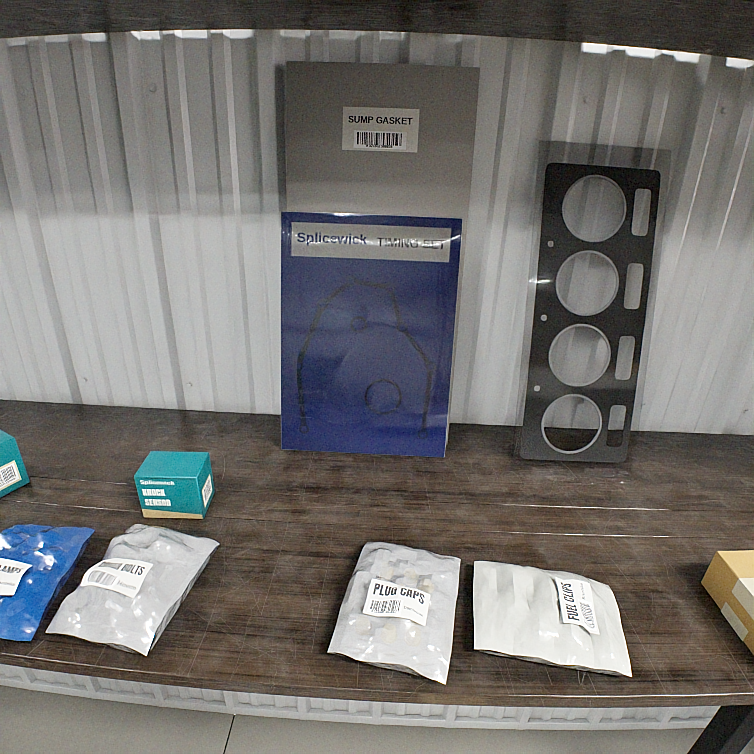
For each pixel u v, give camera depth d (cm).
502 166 84.9
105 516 73.9
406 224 83.1
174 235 93.1
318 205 83.1
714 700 50.3
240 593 61.9
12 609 53.0
